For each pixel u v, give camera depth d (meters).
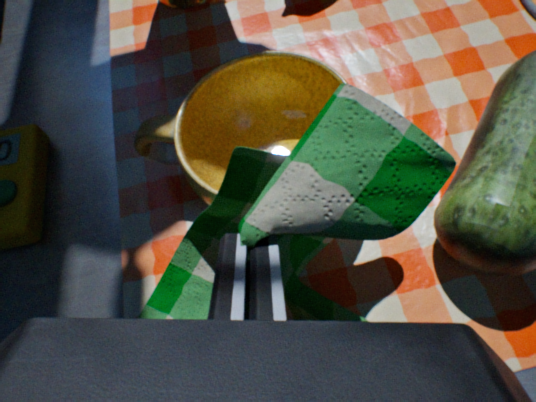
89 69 0.343
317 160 0.141
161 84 0.325
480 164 0.215
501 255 0.197
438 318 0.226
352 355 0.081
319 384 0.075
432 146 0.142
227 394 0.072
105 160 0.300
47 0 0.390
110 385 0.073
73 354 0.078
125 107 0.318
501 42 0.304
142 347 0.080
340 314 0.198
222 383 0.074
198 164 0.255
